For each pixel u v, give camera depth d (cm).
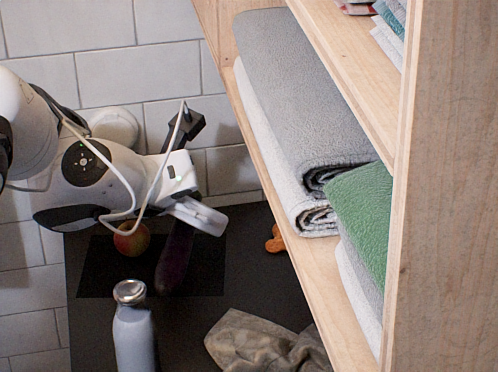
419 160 50.3
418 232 53.1
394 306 56.0
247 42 101.8
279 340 133.1
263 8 108.6
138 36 147.8
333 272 81.9
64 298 173.3
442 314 57.1
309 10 68.5
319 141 84.1
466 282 56.0
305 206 83.9
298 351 131.7
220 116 159.0
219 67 117.0
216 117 158.9
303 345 132.2
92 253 157.9
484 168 51.5
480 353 59.8
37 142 108.0
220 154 163.1
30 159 109.1
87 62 148.4
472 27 46.4
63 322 176.4
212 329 141.5
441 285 55.7
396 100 56.8
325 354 132.1
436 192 51.7
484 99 49.0
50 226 132.0
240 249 158.2
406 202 51.7
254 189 168.8
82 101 151.9
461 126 49.6
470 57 47.3
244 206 168.7
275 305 146.1
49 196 129.8
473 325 58.2
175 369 134.8
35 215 132.1
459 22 46.1
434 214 52.6
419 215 52.4
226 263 155.1
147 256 156.9
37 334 176.6
